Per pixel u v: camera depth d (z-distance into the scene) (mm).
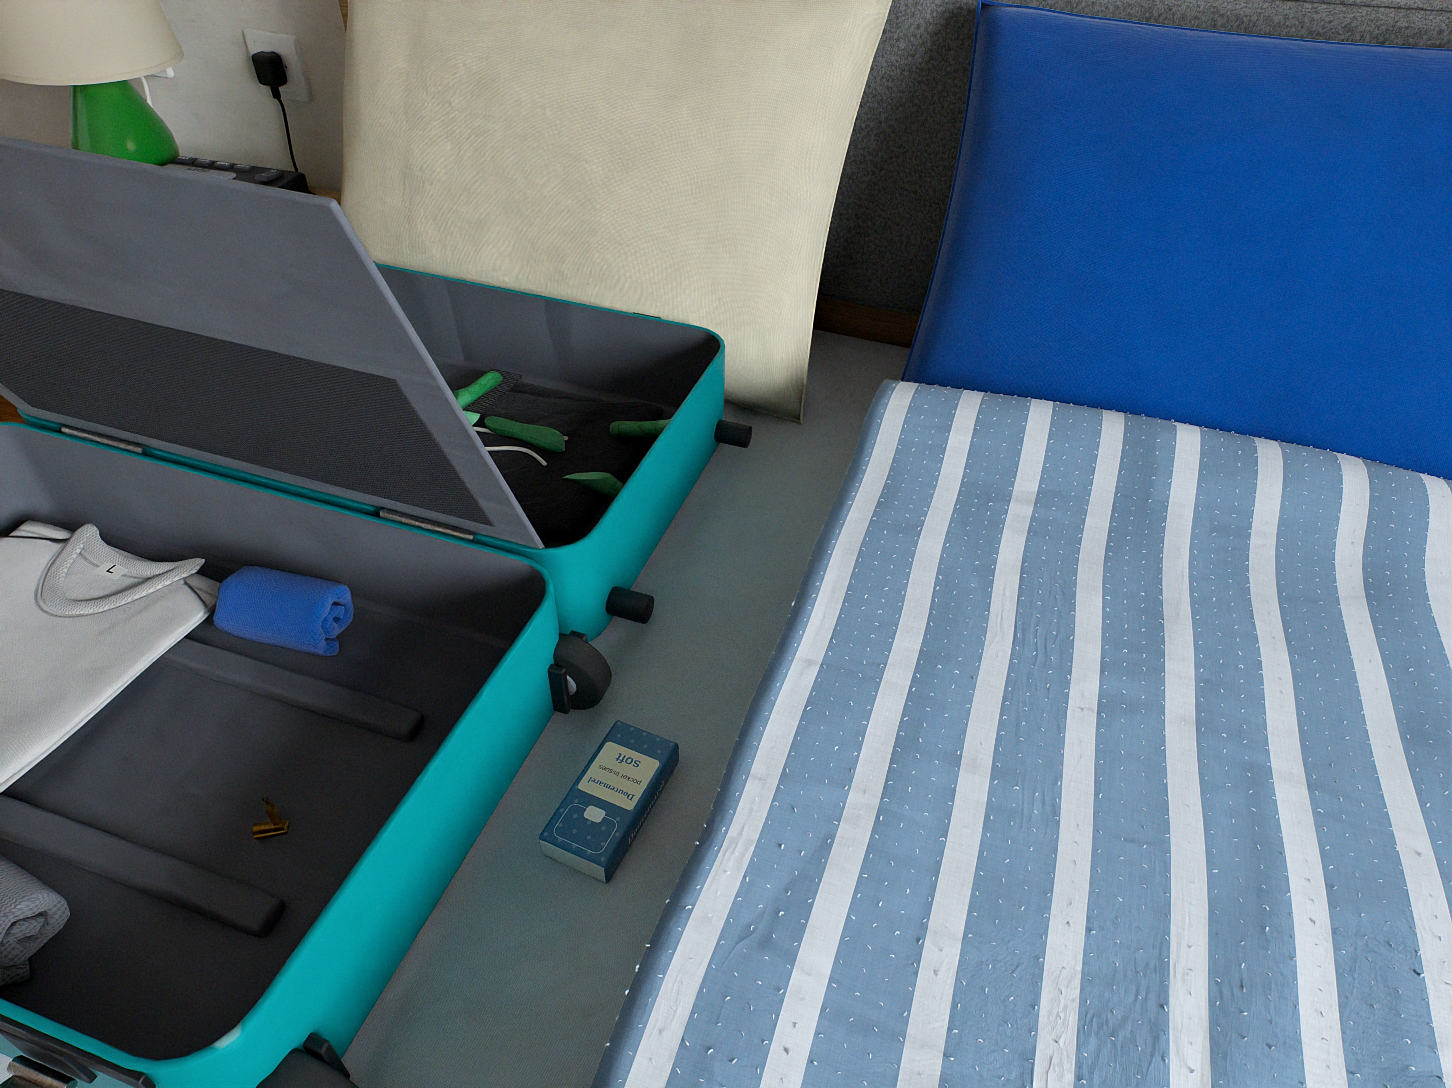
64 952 560
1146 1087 433
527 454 923
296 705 692
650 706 723
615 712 718
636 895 609
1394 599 678
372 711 676
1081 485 765
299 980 464
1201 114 789
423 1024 549
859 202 1069
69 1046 431
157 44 1227
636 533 784
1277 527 726
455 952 580
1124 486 760
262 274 468
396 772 654
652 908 603
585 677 677
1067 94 828
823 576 685
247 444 684
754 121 897
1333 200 768
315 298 472
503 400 991
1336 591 682
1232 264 797
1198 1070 440
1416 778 564
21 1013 440
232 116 1419
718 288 949
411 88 996
